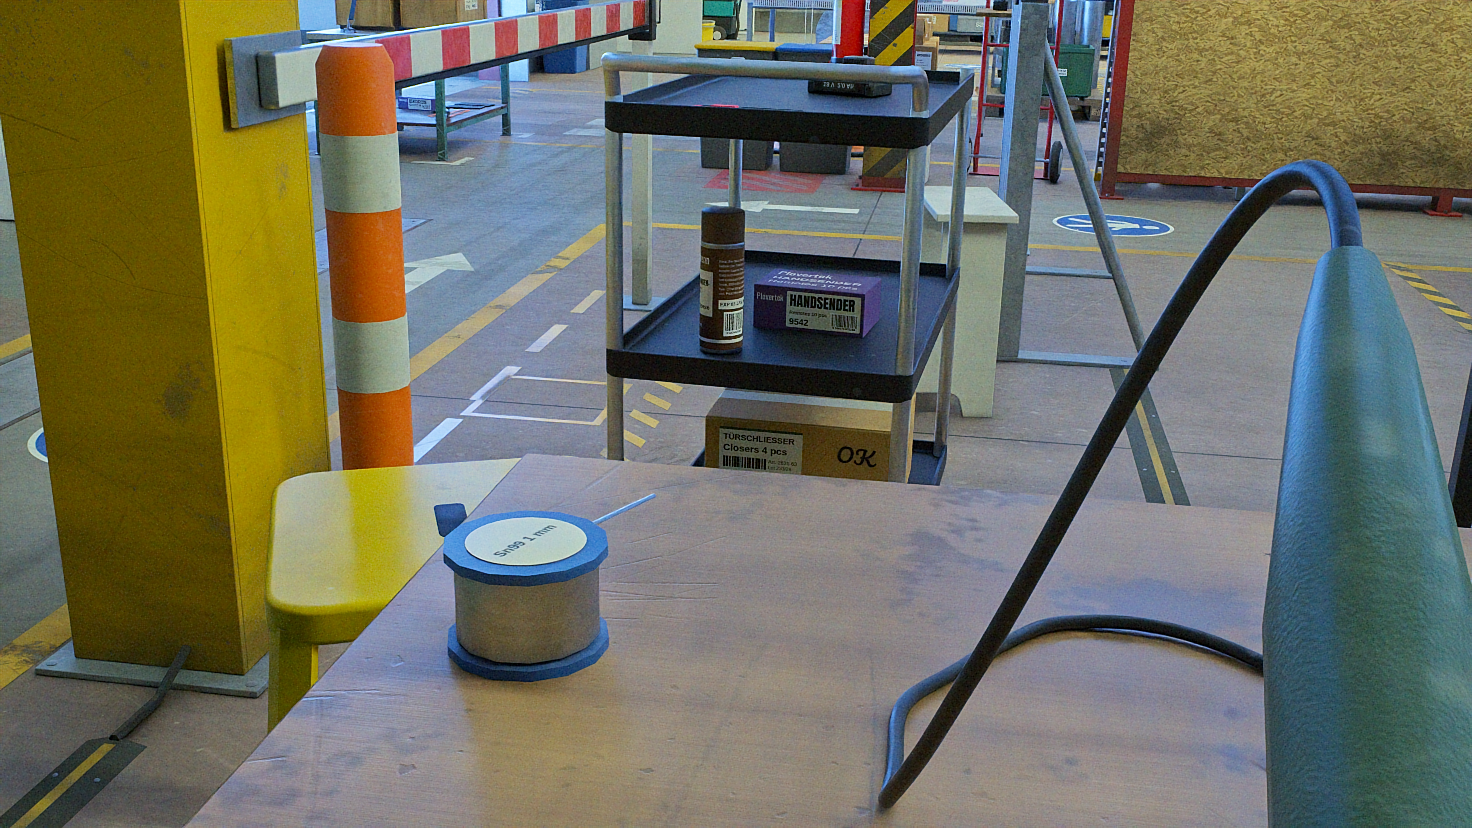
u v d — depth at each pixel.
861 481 0.516
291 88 2.066
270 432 2.197
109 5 1.879
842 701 0.366
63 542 2.150
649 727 0.352
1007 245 3.883
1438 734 0.138
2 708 2.089
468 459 3.128
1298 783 0.141
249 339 2.111
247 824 0.309
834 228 5.769
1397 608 0.146
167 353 2.024
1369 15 6.237
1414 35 6.233
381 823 0.311
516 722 0.352
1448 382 3.890
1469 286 5.043
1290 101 6.395
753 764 0.337
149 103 1.912
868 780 0.332
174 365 2.028
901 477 2.028
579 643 0.379
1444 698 0.141
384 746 0.340
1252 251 5.538
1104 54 15.856
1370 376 0.169
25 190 1.980
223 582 2.127
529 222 5.727
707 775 0.332
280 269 2.190
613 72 1.931
